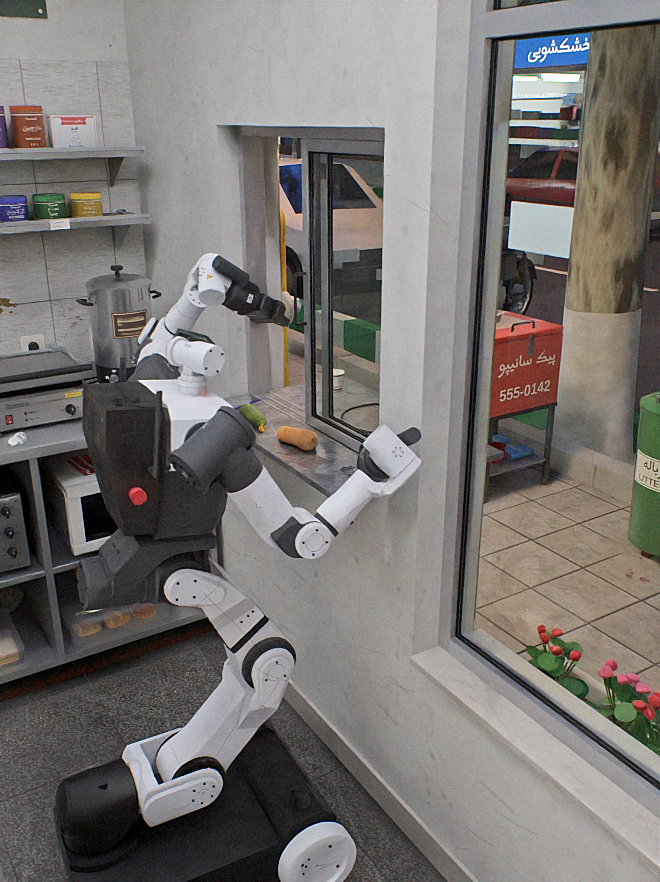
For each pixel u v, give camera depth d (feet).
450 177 5.570
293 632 8.786
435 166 5.479
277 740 7.724
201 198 8.585
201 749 6.781
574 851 5.606
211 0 7.559
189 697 9.276
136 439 5.480
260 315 7.064
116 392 5.727
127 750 6.964
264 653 6.638
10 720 8.939
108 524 9.198
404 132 5.623
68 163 9.529
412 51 5.393
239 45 7.288
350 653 7.785
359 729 7.937
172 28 8.368
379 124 5.836
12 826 7.603
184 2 8.027
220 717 6.829
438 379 6.075
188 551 6.071
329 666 8.217
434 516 6.497
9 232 8.788
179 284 9.556
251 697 6.727
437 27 5.164
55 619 9.091
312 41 6.330
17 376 8.310
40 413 8.693
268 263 8.719
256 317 7.153
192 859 6.580
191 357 5.693
